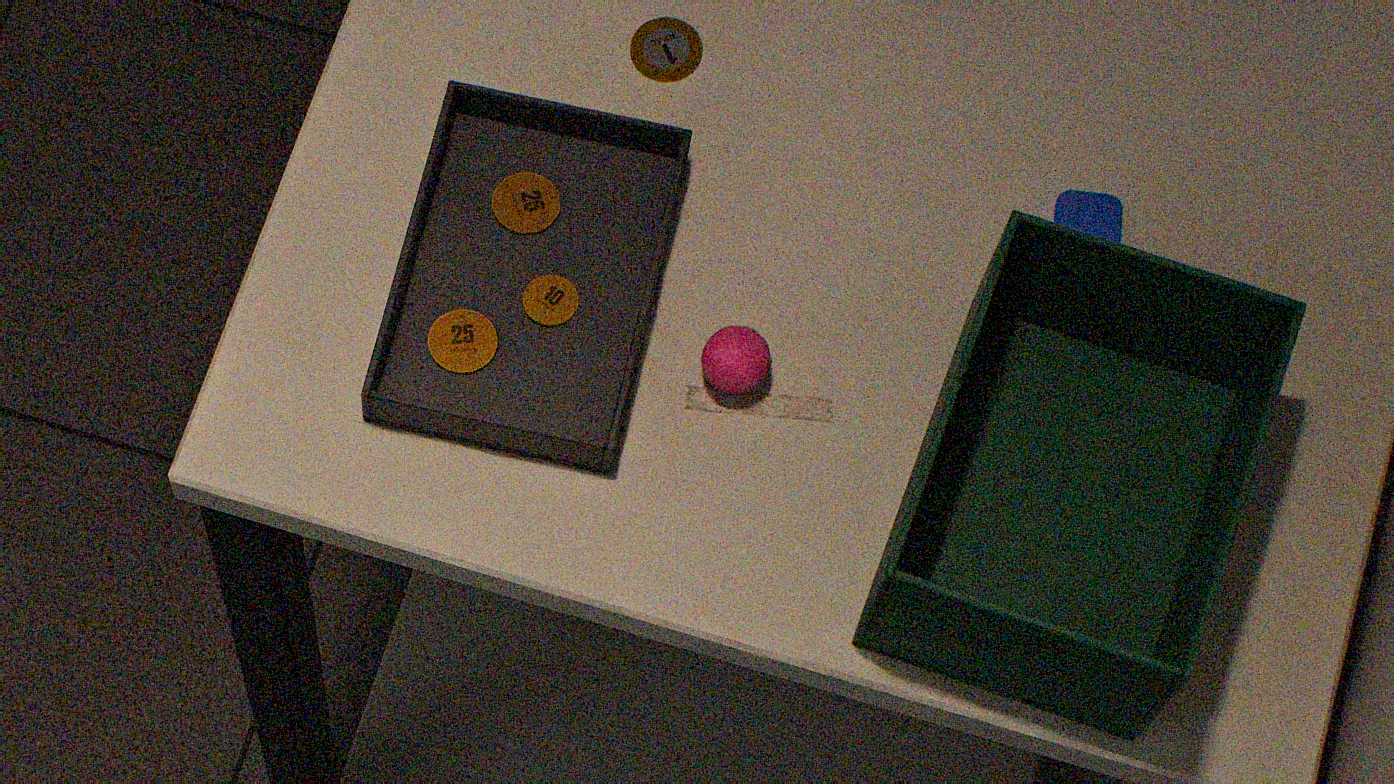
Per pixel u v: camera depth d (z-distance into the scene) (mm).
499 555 880
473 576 886
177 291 1713
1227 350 865
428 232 915
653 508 884
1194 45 935
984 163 922
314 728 1197
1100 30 938
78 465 1676
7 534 1662
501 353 899
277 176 1739
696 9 945
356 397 900
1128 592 866
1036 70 934
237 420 898
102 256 1723
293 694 1123
